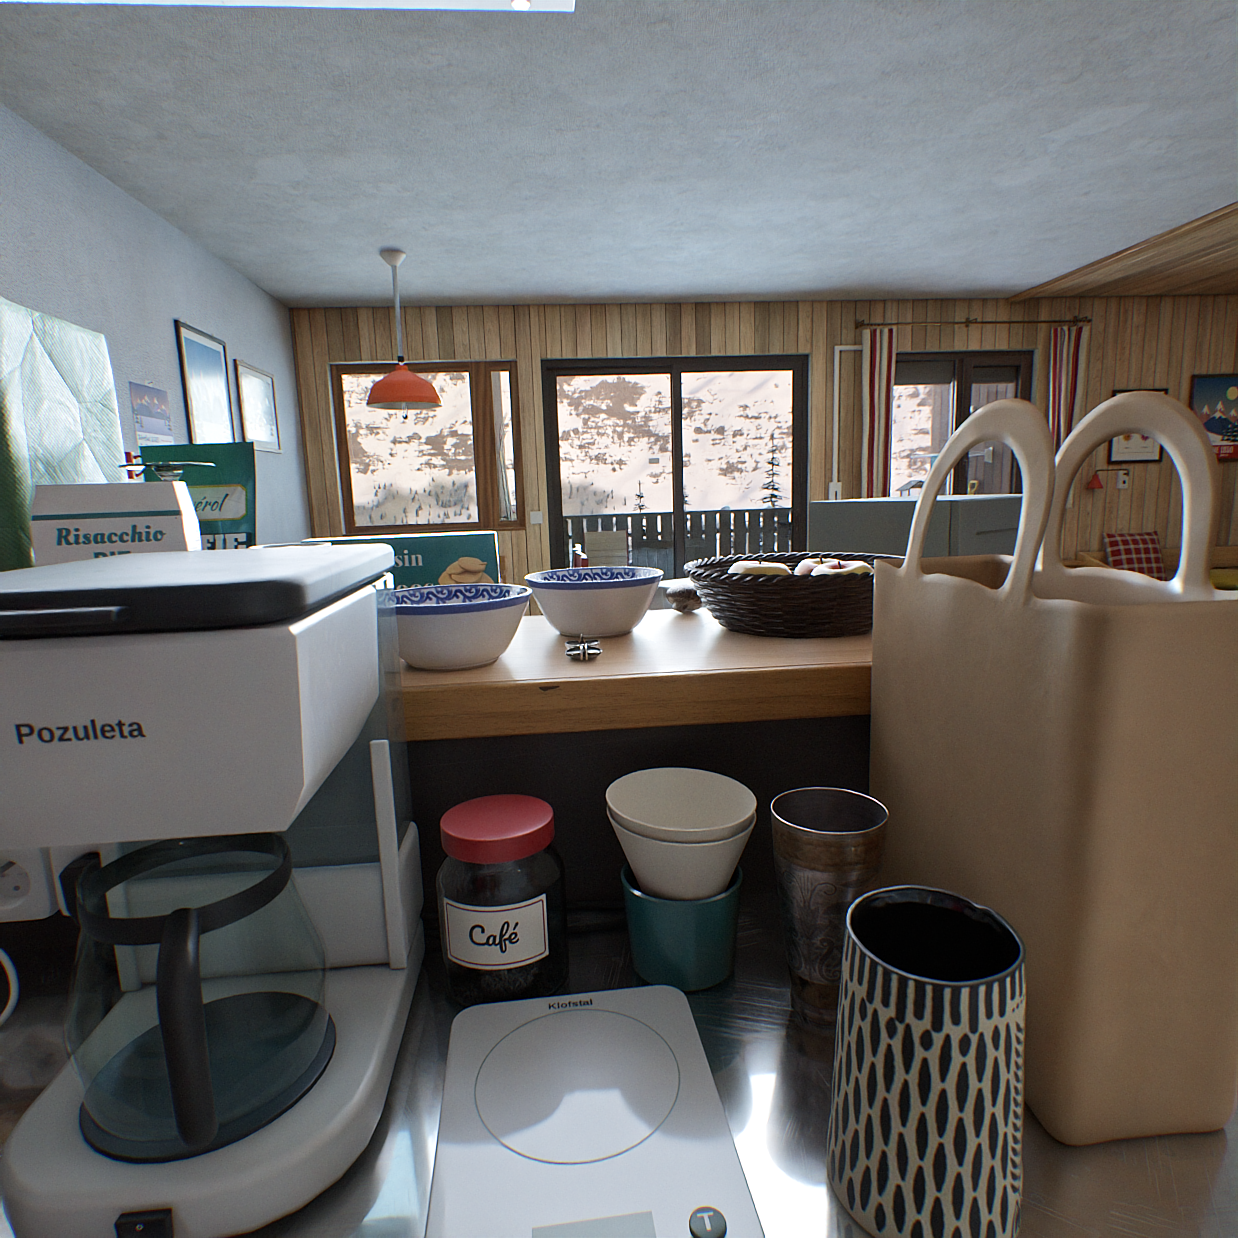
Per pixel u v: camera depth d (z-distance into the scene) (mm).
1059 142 2818
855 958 381
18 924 647
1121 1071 420
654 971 567
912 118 2592
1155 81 2401
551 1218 376
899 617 585
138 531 642
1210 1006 416
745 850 695
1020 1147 375
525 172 2923
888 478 5192
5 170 2303
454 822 559
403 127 2535
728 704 655
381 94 2323
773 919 659
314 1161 398
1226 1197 393
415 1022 545
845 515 1815
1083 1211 388
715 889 553
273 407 4466
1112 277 4791
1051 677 409
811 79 2320
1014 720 443
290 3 713
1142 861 399
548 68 2211
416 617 648
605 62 2190
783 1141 436
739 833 542
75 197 2649
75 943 655
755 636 798
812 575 724
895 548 1725
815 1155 426
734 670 655
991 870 476
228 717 344
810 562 877
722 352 5130
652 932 559
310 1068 444
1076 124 2678
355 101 2358
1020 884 447
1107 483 5520
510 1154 413
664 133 2641
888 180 3120
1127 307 5321
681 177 3020
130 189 2957
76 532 631
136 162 2726
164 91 2265
